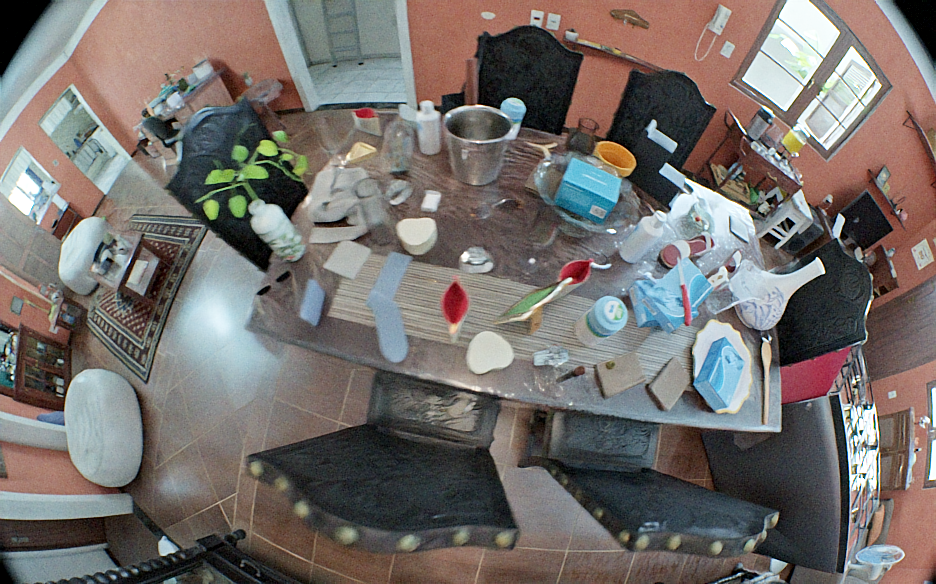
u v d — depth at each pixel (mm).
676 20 908
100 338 1368
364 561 1119
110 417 906
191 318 1498
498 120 775
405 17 1328
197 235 1718
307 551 1107
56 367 966
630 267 810
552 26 1265
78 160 1728
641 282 730
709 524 336
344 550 1132
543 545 1182
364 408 1388
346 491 359
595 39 1273
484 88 1072
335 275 772
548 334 732
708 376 623
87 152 1902
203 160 590
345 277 761
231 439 1274
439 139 896
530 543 1186
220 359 1423
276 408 1357
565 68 903
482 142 691
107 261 1110
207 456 1219
